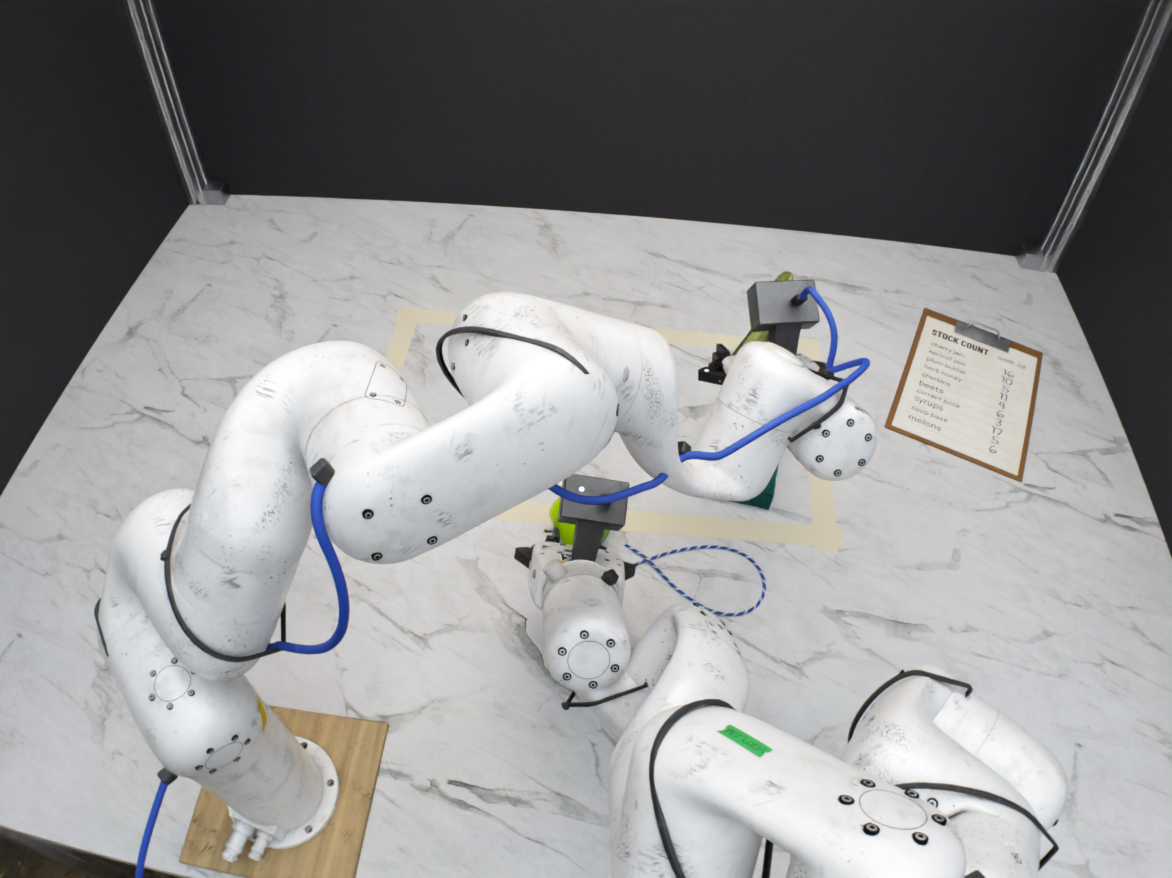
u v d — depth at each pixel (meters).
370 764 0.853
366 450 0.459
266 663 0.934
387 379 0.525
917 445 1.173
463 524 0.491
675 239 1.480
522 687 0.927
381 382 0.518
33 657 0.918
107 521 1.056
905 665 0.946
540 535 1.063
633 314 1.344
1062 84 1.207
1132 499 1.111
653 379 0.584
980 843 0.434
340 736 0.872
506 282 1.391
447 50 1.299
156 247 1.444
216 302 1.351
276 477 0.520
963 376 1.263
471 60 1.310
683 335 1.314
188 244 1.458
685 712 0.447
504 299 0.534
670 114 1.354
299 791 0.754
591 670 0.667
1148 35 1.077
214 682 0.598
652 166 1.437
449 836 0.813
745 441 0.651
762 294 0.813
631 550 1.051
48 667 0.912
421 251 1.444
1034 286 1.430
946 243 1.488
